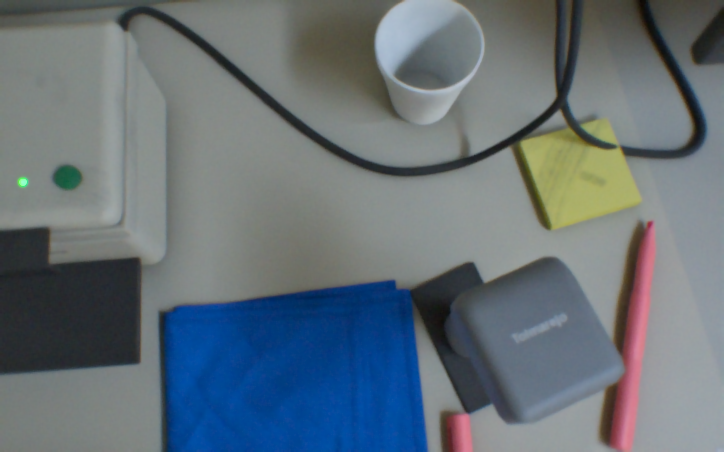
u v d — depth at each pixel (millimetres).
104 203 468
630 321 557
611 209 583
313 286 581
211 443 545
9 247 466
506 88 625
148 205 541
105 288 548
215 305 575
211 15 652
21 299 547
